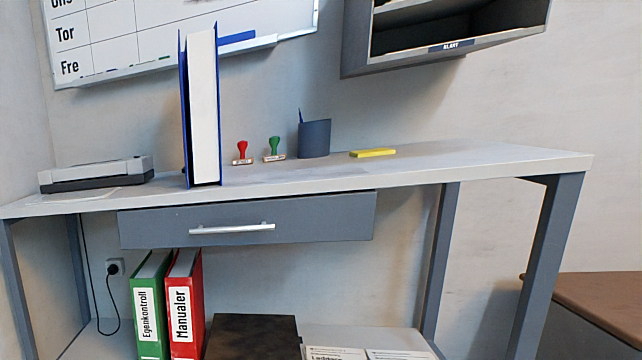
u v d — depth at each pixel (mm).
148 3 1201
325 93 1133
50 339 1474
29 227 1340
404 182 729
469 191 1096
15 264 1156
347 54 1008
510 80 988
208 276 1460
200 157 882
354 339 1236
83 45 1313
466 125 1048
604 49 913
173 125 1313
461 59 1006
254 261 1379
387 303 1274
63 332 1572
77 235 1549
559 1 912
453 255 1163
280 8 1091
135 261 1545
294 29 1097
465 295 1189
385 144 1126
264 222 832
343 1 1047
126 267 1569
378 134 1123
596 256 1049
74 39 1316
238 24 1139
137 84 1307
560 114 978
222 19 1148
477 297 1180
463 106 1037
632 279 938
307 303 1366
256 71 1174
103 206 963
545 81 966
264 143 1235
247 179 918
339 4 1052
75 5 1277
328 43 1090
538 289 722
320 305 1352
